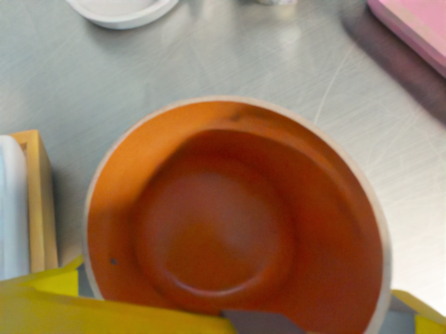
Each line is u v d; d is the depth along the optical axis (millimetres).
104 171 92
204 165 157
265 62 168
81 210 172
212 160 154
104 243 100
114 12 202
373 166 139
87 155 181
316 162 86
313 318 84
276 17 174
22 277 85
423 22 149
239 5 183
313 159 87
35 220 138
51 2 227
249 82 167
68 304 53
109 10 203
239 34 177
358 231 76
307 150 86
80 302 55
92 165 178
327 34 163
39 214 138
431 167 133
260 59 169
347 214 81
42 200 143
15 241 124
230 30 180
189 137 121
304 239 117
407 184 134
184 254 149
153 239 155
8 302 54
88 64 201
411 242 127
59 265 166
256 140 108
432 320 63
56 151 188
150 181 156
